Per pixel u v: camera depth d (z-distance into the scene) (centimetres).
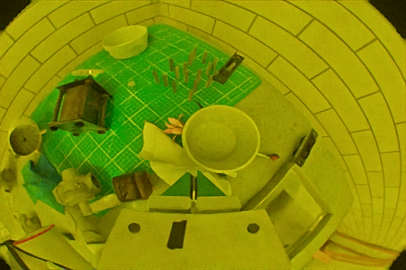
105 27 26.3
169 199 7.8
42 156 23.4
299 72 28.2
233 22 25.8
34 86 22.5
